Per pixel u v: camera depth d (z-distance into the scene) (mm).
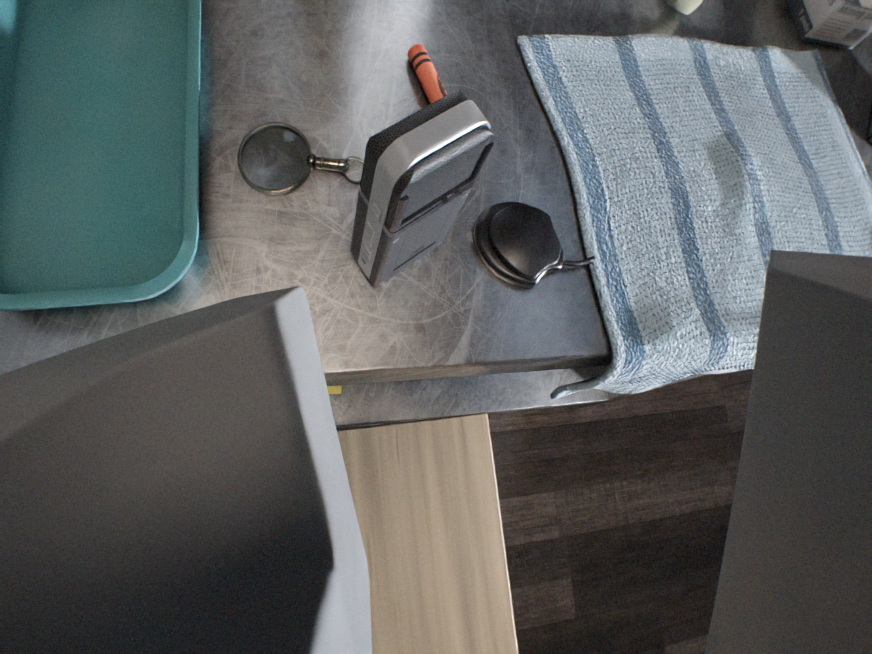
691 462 1344
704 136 416
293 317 70
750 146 425
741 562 54
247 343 53
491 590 383
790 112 450
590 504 1255
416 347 320
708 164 408
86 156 301
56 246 284
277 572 58
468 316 333
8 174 285
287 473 60
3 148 285
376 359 313
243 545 52
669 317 356
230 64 342
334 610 71
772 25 484
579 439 1292
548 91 388
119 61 321
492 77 386
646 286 363
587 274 360
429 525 386
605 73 408
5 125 287
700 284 375
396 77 367
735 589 56
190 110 295
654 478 1310
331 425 88
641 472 1306
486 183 361
